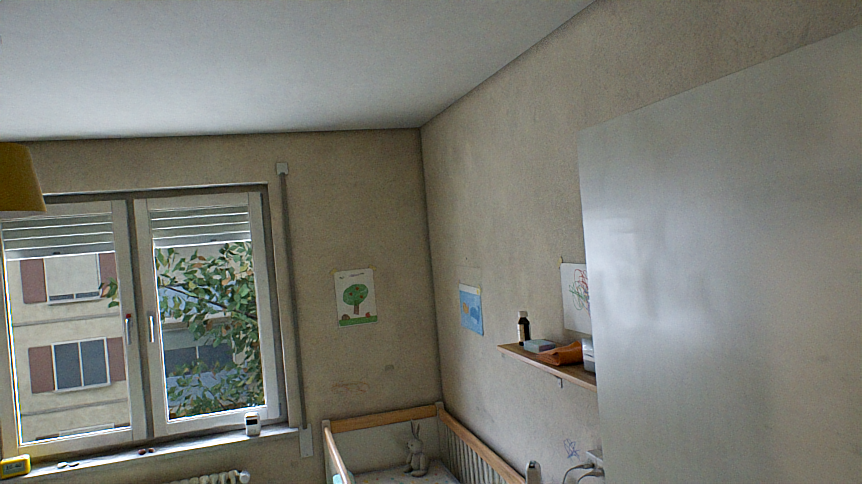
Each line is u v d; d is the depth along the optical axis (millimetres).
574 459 2059
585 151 1257
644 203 1073
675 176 985
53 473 2968
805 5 1091
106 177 3090
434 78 2424
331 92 2511
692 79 1371
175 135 3158
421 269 3511
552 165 2027
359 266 3418
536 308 2237
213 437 3273
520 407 2459
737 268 871
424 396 3510
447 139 3052
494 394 2728
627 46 1587
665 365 1055
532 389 2333
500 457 2724
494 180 2514
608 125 1164
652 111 1029
